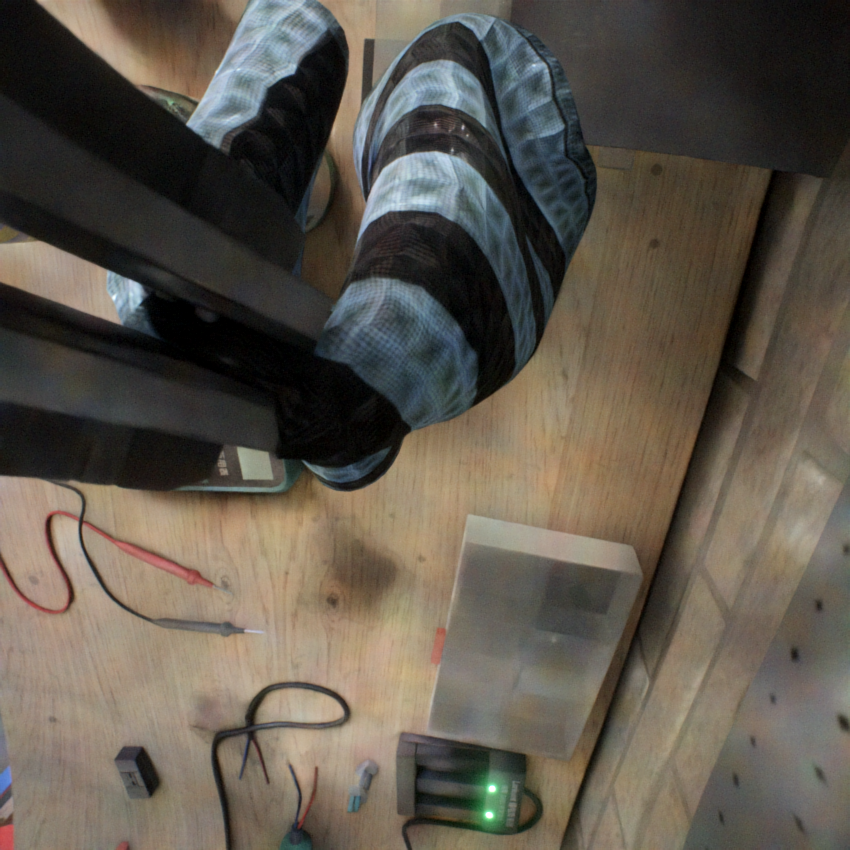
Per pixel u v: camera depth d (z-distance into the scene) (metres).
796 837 0.218
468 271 0.088
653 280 0.336
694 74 0.138
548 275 0.179
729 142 0.145
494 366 0.107
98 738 0.590
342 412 0.066
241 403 0.056
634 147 0.147
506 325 0.108
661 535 0.404
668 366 0.355
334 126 0.323
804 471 0.267
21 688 0.569
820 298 0.273
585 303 0.346
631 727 0.465
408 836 0.593
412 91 0.114
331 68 0.105
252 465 0.388
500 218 0.105
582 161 0.159
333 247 0.351
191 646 0.512
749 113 0.143
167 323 0.056
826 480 0.250
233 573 0.469
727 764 0.259
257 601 0.478
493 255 0.099
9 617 0.530
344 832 0.605
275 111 0.091
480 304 0.092
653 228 0.324
